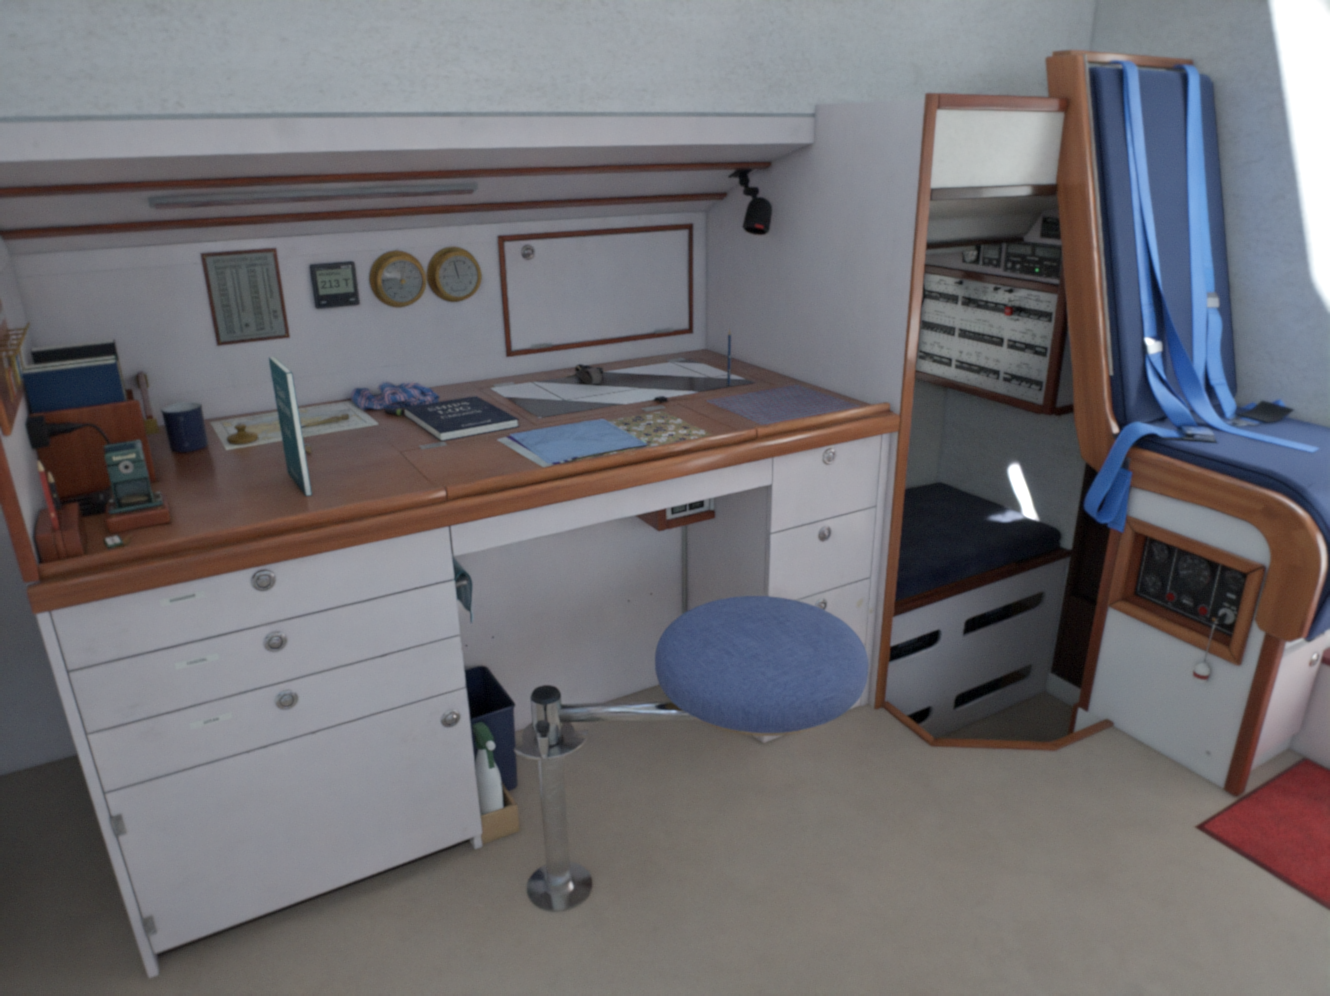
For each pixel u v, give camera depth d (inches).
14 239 73.70
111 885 76.90
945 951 70.22
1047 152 87.63
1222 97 94.82
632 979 68.22
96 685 59.84
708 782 89.30
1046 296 108.49
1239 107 93.58
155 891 66.32
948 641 115.74
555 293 103.25
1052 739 120.67
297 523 63.16
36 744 91.29
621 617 99.63
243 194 76.03
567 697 99.32
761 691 62.13
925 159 79.66
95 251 80.01
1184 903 74.11
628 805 86.30
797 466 85.08
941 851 80.21
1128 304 88.80
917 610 110.63
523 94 75.40
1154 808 84.83
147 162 64.99
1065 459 120.87
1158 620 89.42
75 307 80.56
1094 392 90.40
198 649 62.53
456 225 95.41
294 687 66.94
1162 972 67.93
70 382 67.80
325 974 68.66
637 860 79.66
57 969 68.82
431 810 76.45
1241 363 98.72
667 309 111.21
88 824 83.91
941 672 117.06
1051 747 93.07
